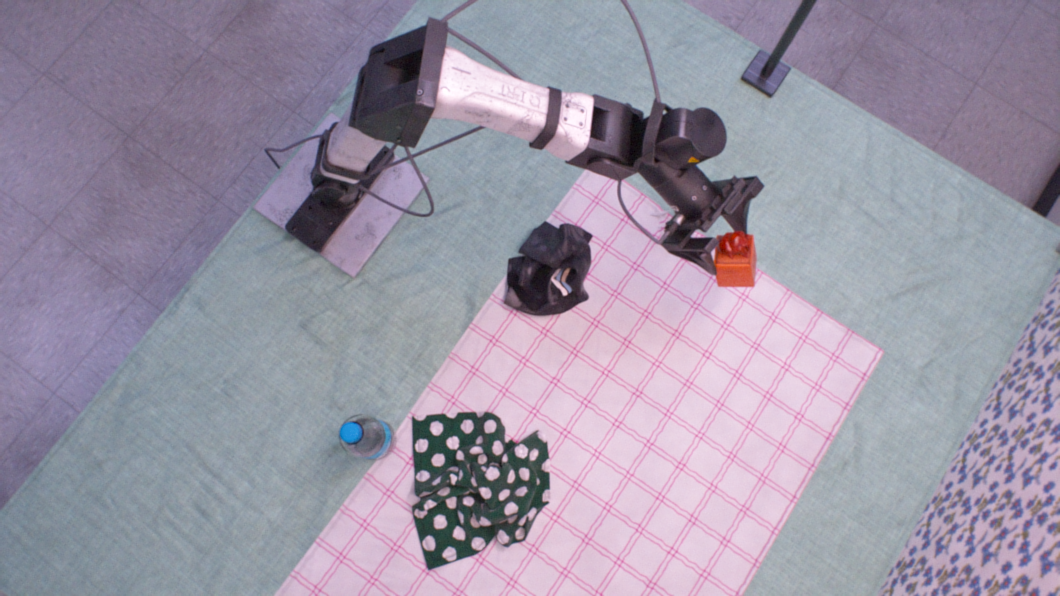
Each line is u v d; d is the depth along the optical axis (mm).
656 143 876
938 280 1208
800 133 1262
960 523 1022
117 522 1121
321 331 1185
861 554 1117
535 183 1240
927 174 1247
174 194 2006
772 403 1164
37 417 1878
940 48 2113
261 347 1179
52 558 1109
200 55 2094
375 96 841
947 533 1036
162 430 1150
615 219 1226
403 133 862
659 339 1184
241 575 1106
